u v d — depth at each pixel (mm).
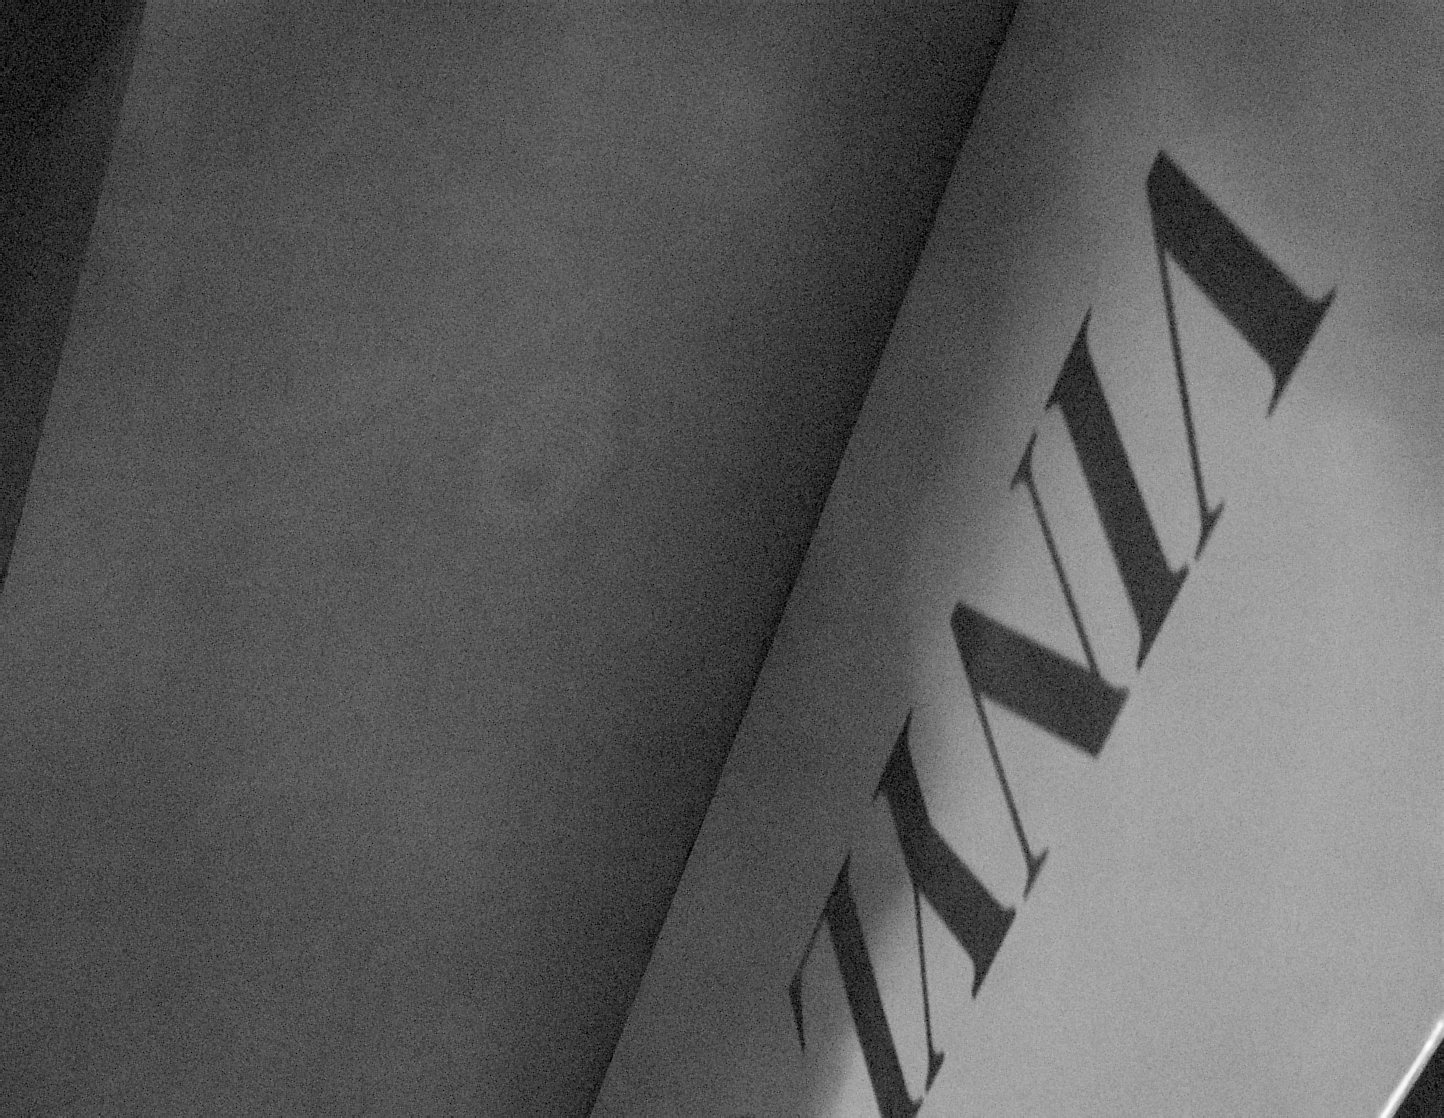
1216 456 200
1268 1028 195
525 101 225
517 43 221
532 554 254
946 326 233
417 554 252
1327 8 190
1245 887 197
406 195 229
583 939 287
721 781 273
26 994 281
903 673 239
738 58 225
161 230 227
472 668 262
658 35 223
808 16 223
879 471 244
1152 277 207
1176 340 204
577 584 257
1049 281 219
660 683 266
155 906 275
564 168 229
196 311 233
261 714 262
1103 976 213
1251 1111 197
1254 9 196
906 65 228
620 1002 294
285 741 264
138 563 248
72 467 241
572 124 227
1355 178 187
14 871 270
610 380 243
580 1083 301
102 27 90
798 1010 256
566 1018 294
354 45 219
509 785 272
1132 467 209
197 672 257
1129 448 209
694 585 259
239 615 254
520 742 269
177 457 242
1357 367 186
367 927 282
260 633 256
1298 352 192
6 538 104
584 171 230
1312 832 191
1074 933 216
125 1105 293
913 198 236
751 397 247
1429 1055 180
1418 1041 180
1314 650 190
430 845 276
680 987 281
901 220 237
